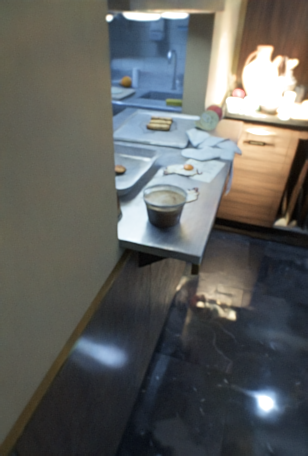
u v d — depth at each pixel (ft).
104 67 1.681
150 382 4.823
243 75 7.046
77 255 1.836
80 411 2.283
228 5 5.337
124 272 2.626
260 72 6.713
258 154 6.887
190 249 2.392
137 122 4.832
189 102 5.193
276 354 5.285
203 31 4.563
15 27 1.044
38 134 1.275
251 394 4.717
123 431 3.949
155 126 4.502
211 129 4.587
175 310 5.992
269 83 6.830
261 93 7.007
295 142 6.513
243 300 6.250
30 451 1.662
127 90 7.488
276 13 6.764
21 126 1.171
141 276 3.205
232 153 3.932
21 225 1.291
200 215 2.781
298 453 4.091
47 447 1.859
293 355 5.277
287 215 7.954
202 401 4.611
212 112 4.454
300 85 7.335
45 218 1.447
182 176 3.396
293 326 5.767
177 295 6.287
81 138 1.608
